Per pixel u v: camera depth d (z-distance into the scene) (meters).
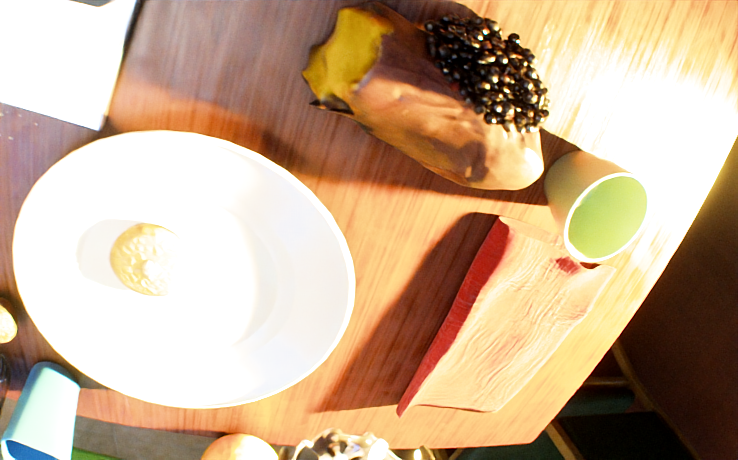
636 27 0.295
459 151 0.266
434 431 0.514
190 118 0.282
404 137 0.268
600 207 0.356
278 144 0.303
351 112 0.259
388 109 0.246
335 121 0.302
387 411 0.475
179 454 1.685
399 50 0.233
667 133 0.350
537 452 1.192
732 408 0.956
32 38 0.219
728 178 1.104
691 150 0.365
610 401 1.129
